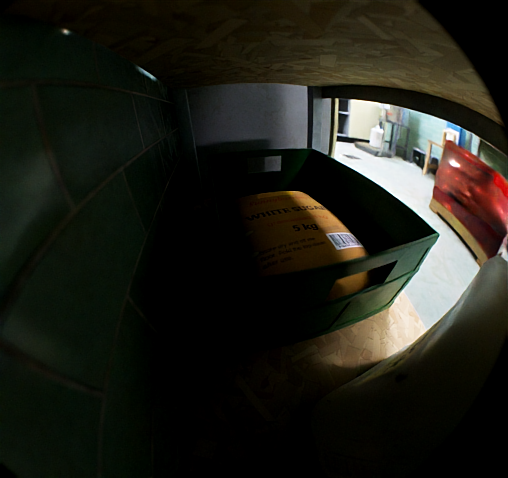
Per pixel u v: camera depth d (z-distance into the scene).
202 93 0.492
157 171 0.250
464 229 0.333
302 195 0.401
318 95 0.386
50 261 0.062
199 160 0.639
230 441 0.132
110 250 0.116
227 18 0.072
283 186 0.499
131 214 0.157
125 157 0.149
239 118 0.551
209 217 0.523
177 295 0.275
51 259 0.062
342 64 0.141
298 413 0.146
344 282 0.225
